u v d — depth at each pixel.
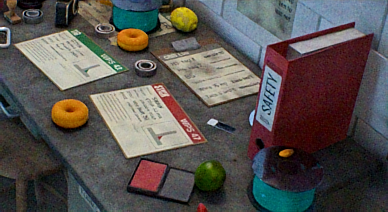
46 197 2.743
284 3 2.047
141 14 2.249
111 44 2.217
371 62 1.833
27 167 2.188
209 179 1.658
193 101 2.008
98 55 2.154
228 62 2.188
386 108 1.831
